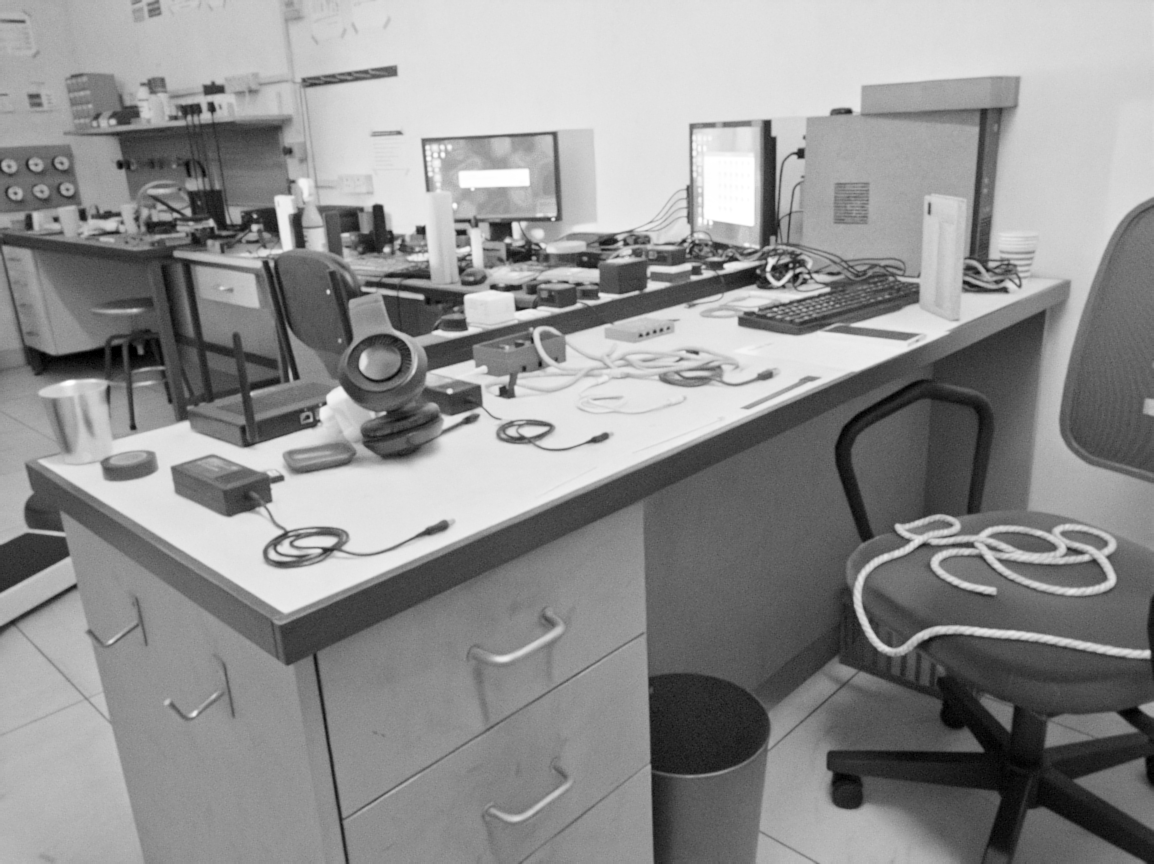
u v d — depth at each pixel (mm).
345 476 995
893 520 2102
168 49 4362
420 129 3234
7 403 4407
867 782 1627
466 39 2961
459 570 820
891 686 1896
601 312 1667
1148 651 1150
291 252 2379
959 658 1210
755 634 1742
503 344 1424
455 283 2368
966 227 1902
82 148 5217
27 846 1577
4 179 4958
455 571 817
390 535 842
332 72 3507
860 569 1425
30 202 5065
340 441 1066
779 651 1823
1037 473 2061
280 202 2916
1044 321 1918
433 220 2310
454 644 875
